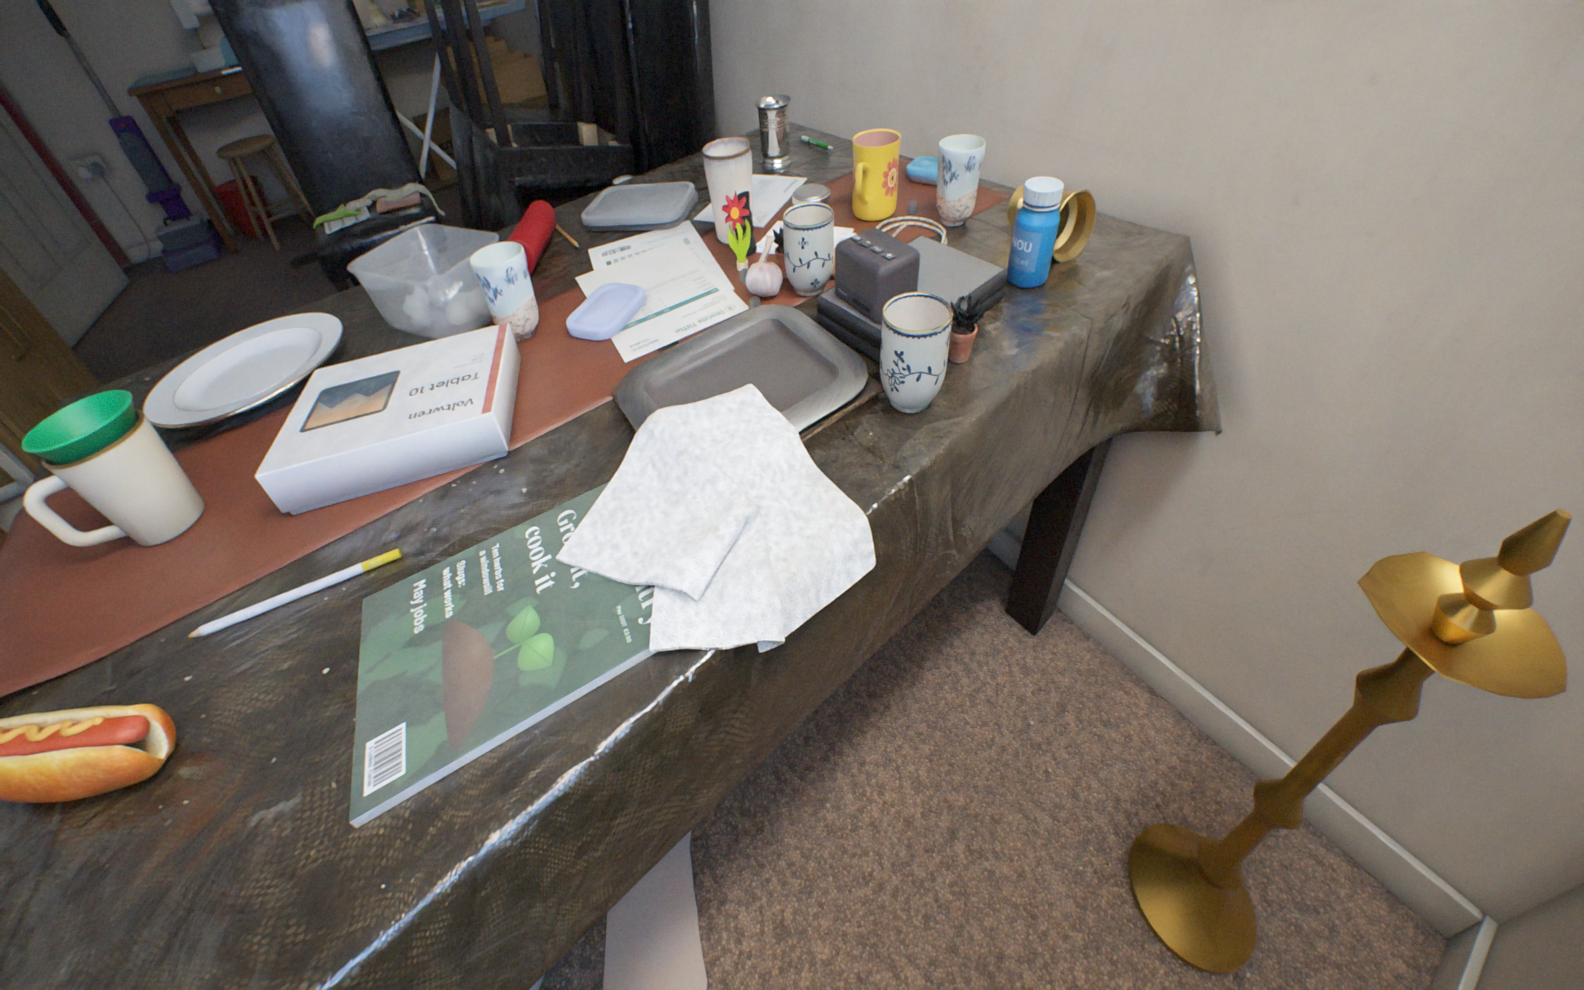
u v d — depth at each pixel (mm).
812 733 1242
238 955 364
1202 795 1090
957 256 812
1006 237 922
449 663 482
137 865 409
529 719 444
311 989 347
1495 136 611
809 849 1095
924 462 595
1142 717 1195
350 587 564
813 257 808
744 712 528
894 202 1004
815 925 1015
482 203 2194
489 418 639
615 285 910
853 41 1303
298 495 626
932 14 1113
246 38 2008
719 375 724
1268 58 737
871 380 696
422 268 1068
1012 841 1071
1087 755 1157
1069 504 1114
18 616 562
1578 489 650
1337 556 870
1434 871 913
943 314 626
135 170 3513
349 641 521
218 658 523
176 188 3501
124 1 3226
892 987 949
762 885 1064
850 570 542
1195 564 1065
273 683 499
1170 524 1078
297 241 3646
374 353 875
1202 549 1043
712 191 955
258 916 379
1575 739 725
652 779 473
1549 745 747
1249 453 921
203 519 653
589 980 996
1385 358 746
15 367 1948
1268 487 916
